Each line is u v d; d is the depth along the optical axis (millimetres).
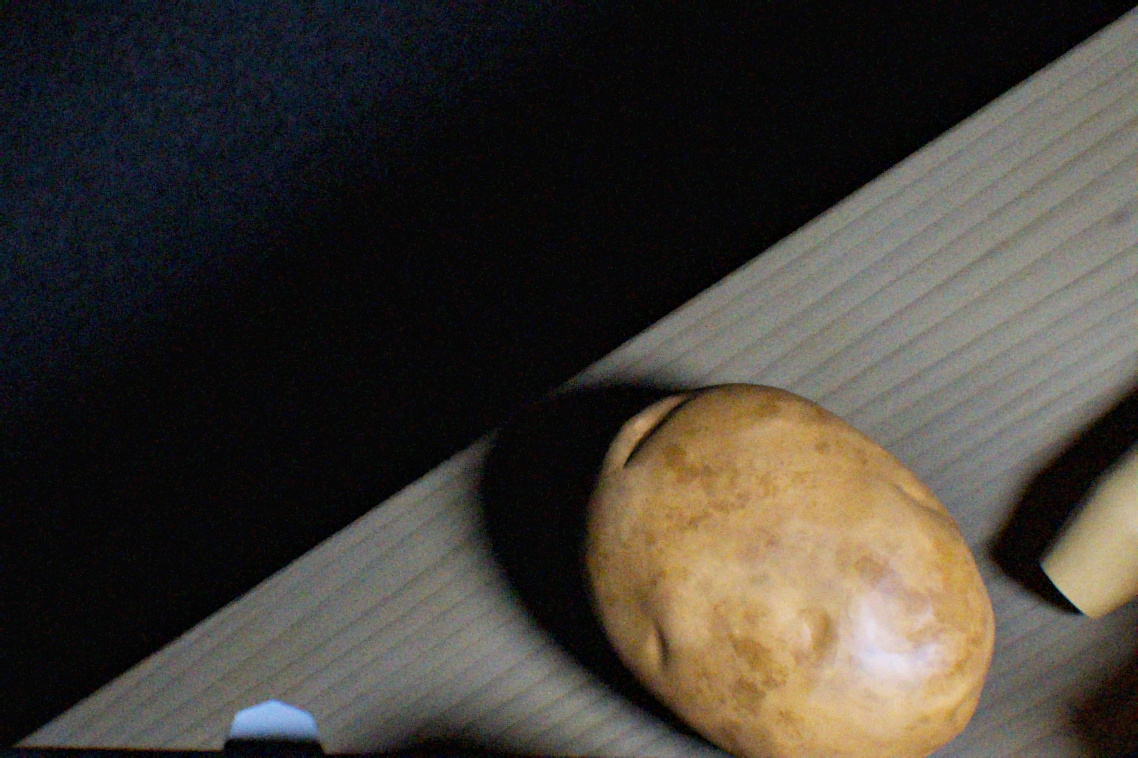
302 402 2021
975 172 654
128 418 2143
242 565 1994
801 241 680
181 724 755
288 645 740
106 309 2214
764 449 580
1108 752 573
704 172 1853
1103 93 639
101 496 2127
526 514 703
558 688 674
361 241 2049
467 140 2017
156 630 2026
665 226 1857
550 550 693
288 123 2158
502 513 709
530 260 1927
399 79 2093
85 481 2146
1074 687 584
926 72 1763
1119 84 637
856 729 564
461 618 704
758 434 583
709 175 1849
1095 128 637
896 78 1777
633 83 1930
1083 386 611
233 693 746
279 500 1996
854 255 668
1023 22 1728
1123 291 614
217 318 2121
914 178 665
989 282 639
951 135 663
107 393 2171
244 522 2010
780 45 1854
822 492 572
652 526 584
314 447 1994
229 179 2178
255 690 741
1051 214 635
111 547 2095
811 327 667
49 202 2322
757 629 568
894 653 560
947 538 573
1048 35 1712
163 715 761
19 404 2239
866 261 664
